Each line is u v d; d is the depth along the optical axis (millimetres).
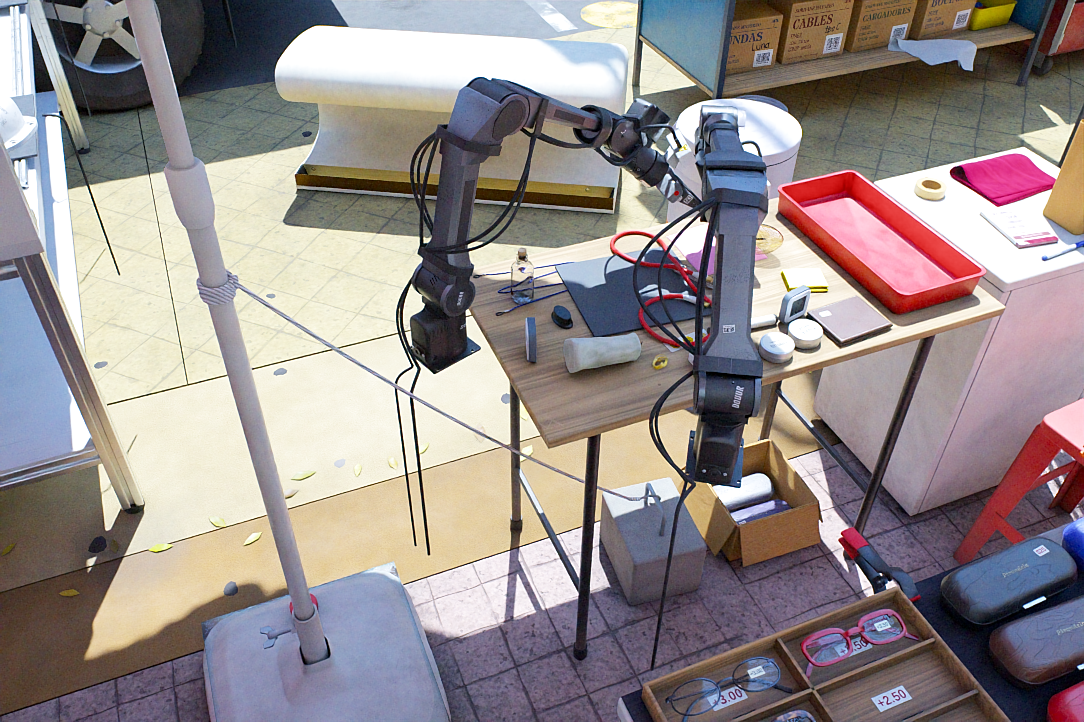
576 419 1386
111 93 3601
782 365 1478
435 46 2979
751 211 1241
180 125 1002
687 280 1618
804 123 3608
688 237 1753
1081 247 1756
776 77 3415
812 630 1036
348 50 2958
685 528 1923
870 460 2187
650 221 3079
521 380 1451
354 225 3061
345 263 2897
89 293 2780
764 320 1541
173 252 2943
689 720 961
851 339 1513
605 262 1685
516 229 3043
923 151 3439
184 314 2703
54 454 1964
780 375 1467
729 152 1338
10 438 2000
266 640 1756
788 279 1633
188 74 3696
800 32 3436
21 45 2281
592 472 1504
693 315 1568
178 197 1044
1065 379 1980
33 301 1735
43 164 2894
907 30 3627
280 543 1455
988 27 3766
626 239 1749
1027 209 1857
